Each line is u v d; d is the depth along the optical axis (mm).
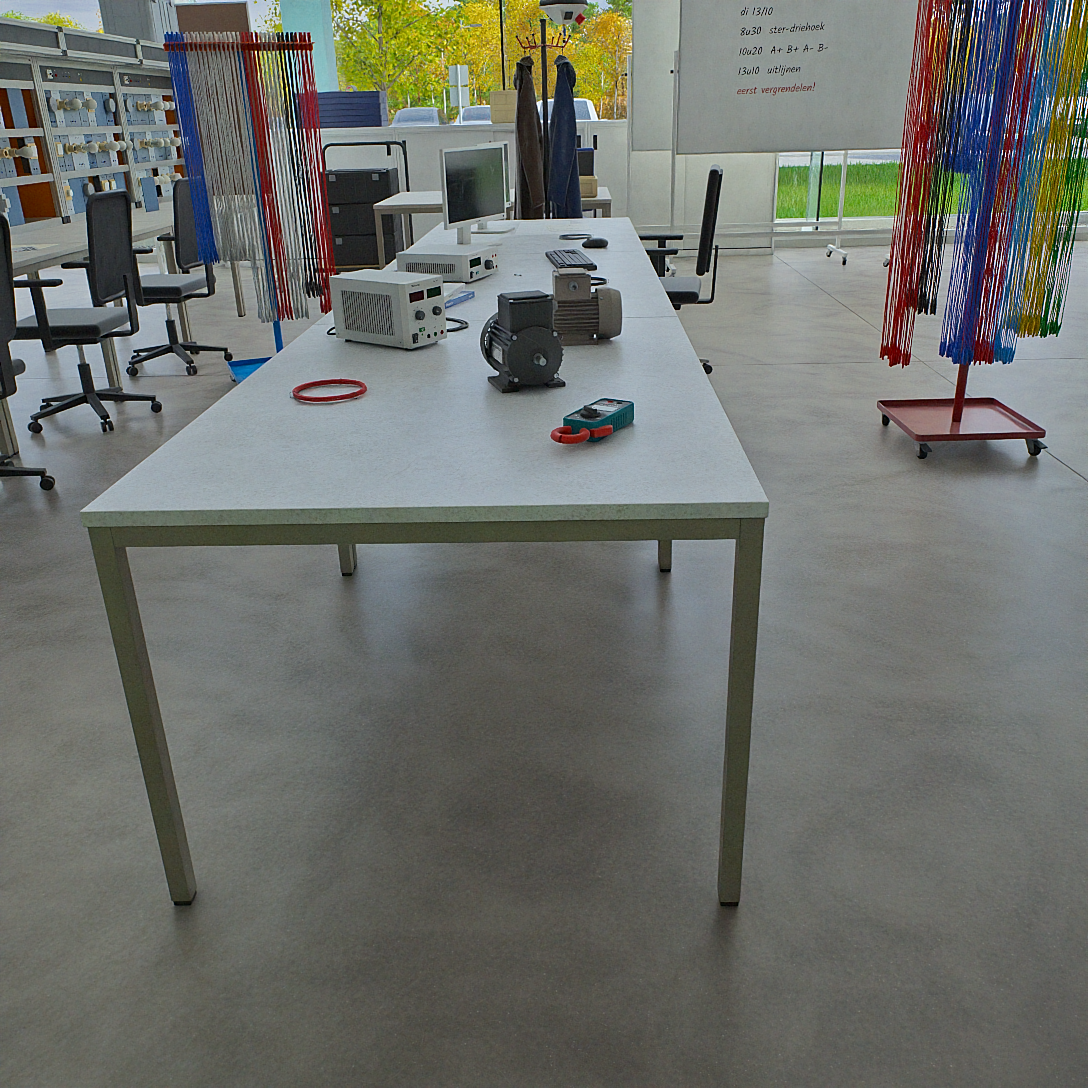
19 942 1677
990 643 2514
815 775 2038
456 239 4528
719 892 1704
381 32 23391
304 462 1626
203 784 2065
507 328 1970
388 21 23386
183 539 1463
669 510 1417
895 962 1588
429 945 1647
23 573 3071
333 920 1704
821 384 4900
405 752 2150
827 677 2386
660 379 2066
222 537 1460
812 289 7453
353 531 1450
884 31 7445
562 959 1612
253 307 7387
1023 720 2198
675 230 9217
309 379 2148
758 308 6805
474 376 2133
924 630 2586
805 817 1918
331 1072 1432
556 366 1991
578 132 8934
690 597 2797
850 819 1909
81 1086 1422
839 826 1891
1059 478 3595
